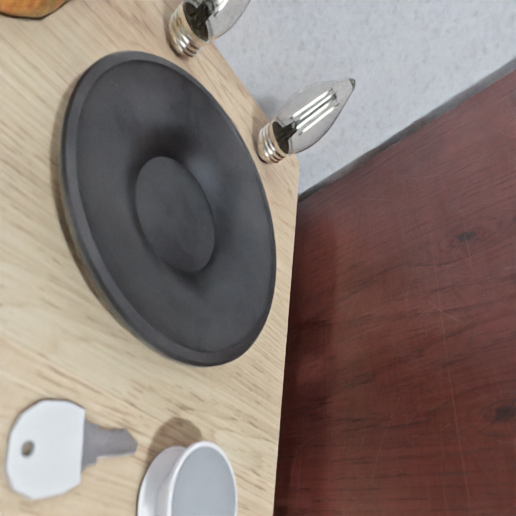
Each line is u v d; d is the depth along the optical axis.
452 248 0.256
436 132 0.313
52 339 0.151
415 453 0.215
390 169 0.332
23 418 0.133
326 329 0.303
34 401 0.141
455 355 0.224
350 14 0.289
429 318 0.245
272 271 0.244
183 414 0.190
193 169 0.233
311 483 0.252
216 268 0.221
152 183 0.206
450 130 0.303
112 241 0.162
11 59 0.169
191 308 0.189
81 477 0.147
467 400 0.209
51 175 0.169
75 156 0.156
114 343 0.172
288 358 0.318
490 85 0.295
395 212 0.306
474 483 0.190
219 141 0.244
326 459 0.252
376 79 0.319
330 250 0.340
